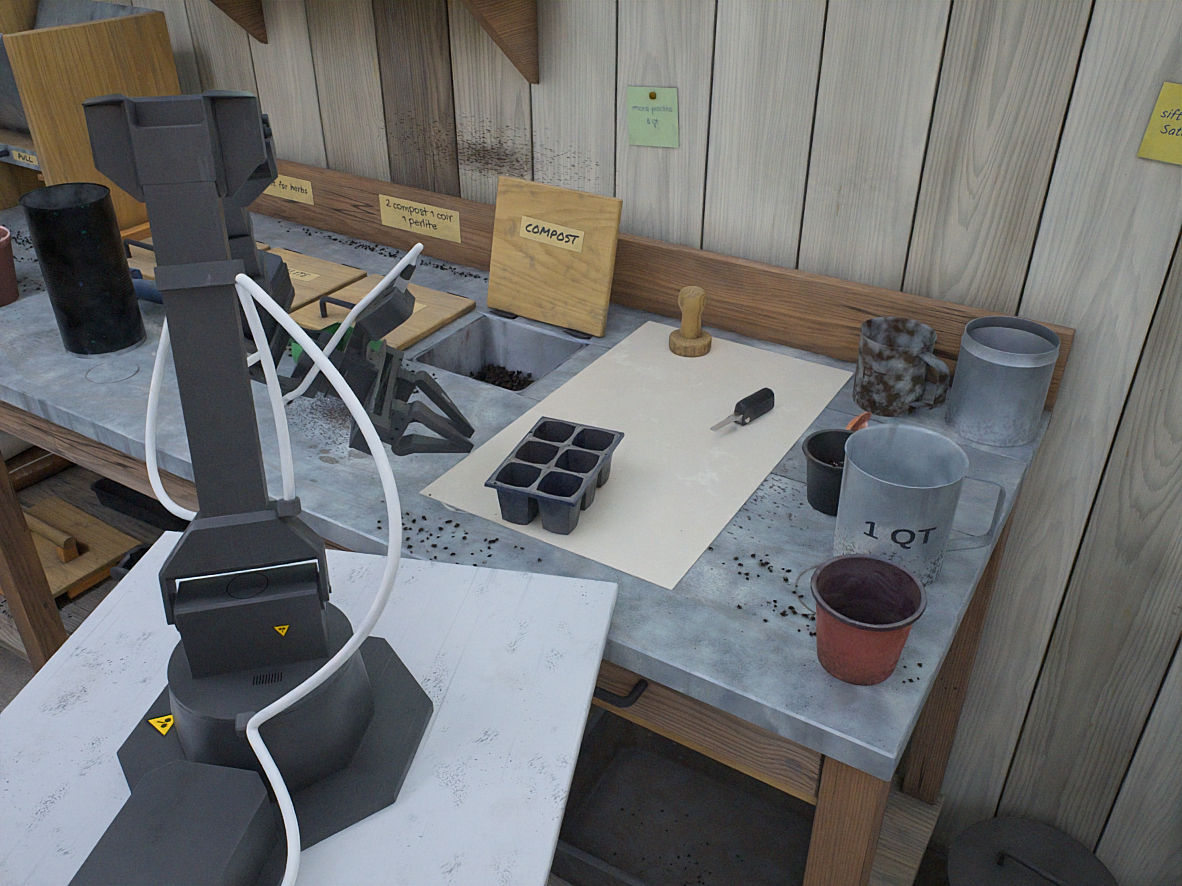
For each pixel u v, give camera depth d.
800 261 1.332
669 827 1.479
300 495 1.050
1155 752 1.386
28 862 0.652
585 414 1.192
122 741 0.736
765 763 0.899
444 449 0.975
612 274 1.340
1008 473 1.091
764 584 0.931
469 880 0.641
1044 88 1.093
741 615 0.895
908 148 1.195
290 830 0.587
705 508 1.031
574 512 0.980
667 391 1.240
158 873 0.584
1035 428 1.142
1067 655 1.389
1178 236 1.103
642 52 1.317
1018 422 1.121
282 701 0.614
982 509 1.035
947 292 1.248
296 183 1.707
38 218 1.214
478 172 1.546
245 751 0.657
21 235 1.690
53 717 0.755
